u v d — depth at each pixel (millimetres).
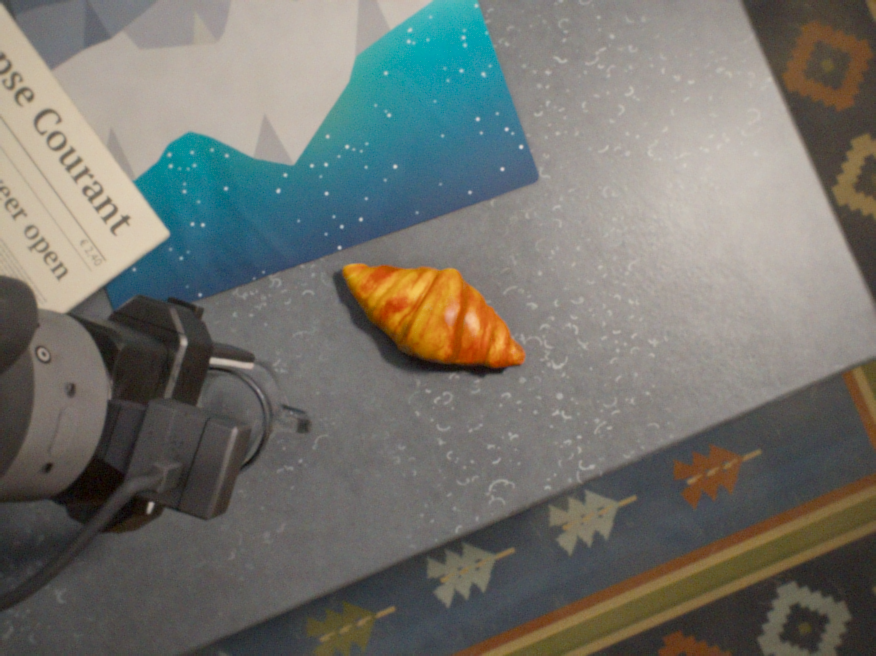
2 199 704
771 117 716
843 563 1474
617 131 716
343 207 712
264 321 711
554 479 707
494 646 1470
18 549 706
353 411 709
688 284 712
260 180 712
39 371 414
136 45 716
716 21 719
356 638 1470
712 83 717
